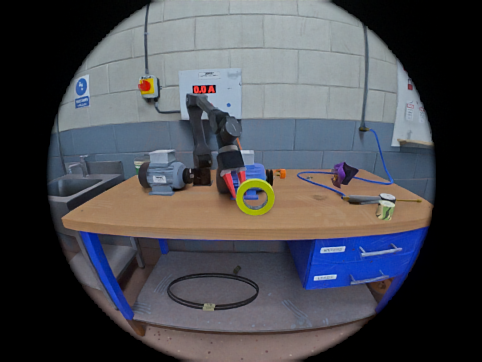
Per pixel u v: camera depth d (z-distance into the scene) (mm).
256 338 866
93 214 553
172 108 1017
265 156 1099
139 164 923
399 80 895
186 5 831
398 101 938
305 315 812
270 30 877
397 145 1024
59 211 763
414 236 556
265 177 698
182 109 914
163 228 501
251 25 870
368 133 1037
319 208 600
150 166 712
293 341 833
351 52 893
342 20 833
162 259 1214
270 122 1034
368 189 755
